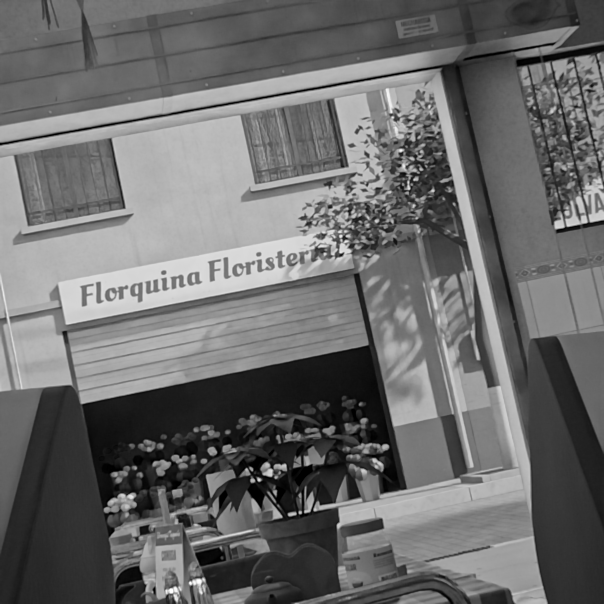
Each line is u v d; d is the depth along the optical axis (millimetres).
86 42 4839
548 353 95
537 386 99
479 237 6962
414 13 6641
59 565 90
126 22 6473
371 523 1985
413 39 6628
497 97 7070
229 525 3938
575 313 6971
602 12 7195
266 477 2424
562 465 91
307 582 2095
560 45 7145
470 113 7038
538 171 7046
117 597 2278
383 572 1973
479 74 7074
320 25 6582
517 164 7038
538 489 104
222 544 2922
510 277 6955
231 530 3936
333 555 2414
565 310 6967
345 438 2435
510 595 1875
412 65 6833
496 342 6996
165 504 4117
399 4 6642
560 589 97
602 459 84
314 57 6559
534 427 102
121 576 3459
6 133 6492
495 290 6867
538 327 6939
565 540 93
